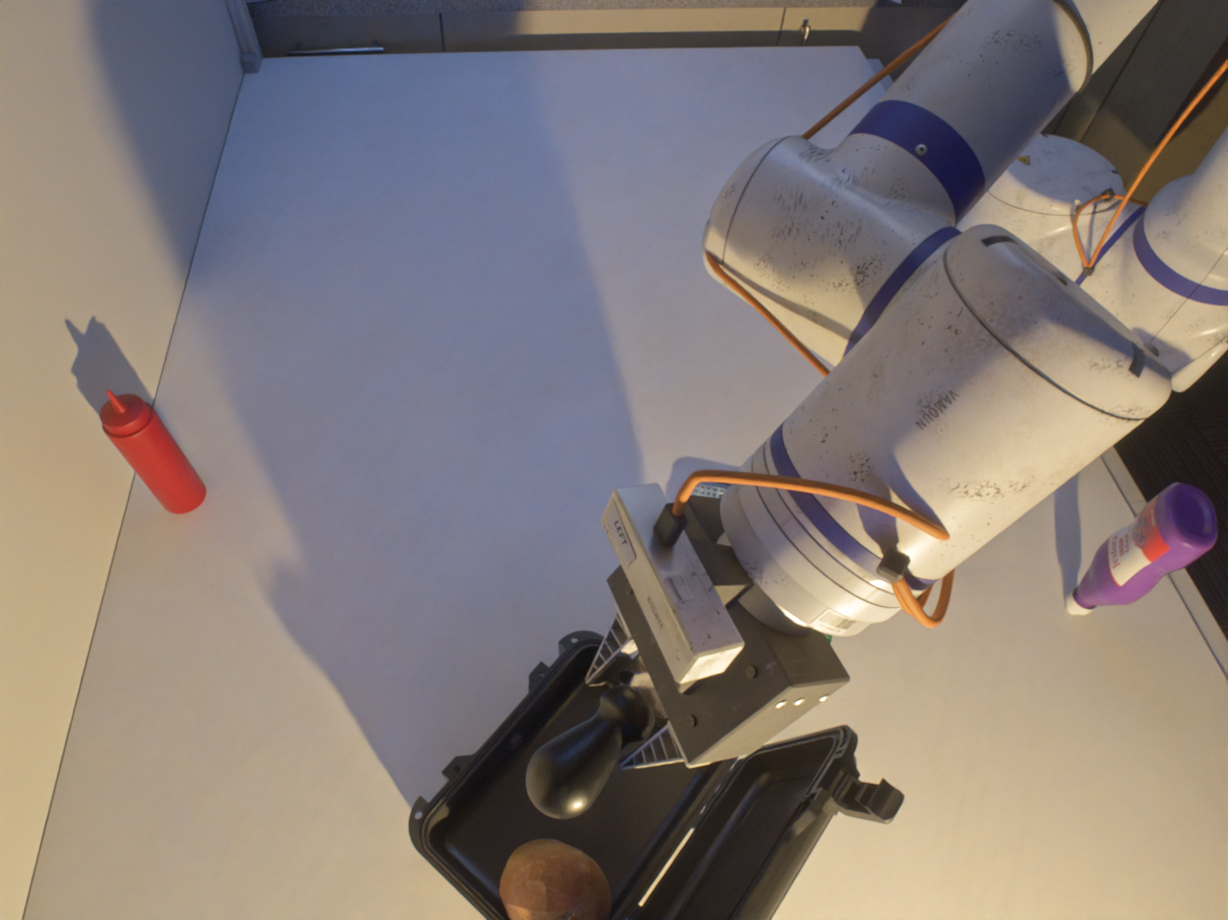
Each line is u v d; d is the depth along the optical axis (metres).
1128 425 0.281
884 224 0.418
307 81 1.528
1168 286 0.835
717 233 0.465
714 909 0.617
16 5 0.801
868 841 0.782
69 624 0.827
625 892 0.737
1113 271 0.902
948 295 0.289
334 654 0.870
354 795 0.787
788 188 0.439
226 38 1.446
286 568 0.928
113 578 0.911
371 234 1.275
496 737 0.758
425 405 1.077
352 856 0.755
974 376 0.279
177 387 1.077
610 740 0.450
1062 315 0.261
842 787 0.555
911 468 0.299
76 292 0.886
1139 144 1.362
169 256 1.142
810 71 1.626
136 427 0.832
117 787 0.781
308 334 1.143
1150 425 2.175
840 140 1.485
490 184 1.362
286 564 0.931
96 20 0.967
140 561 0.925
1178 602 0.950
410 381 1.100
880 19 1.745
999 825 0.795
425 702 0.844
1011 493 0.296
